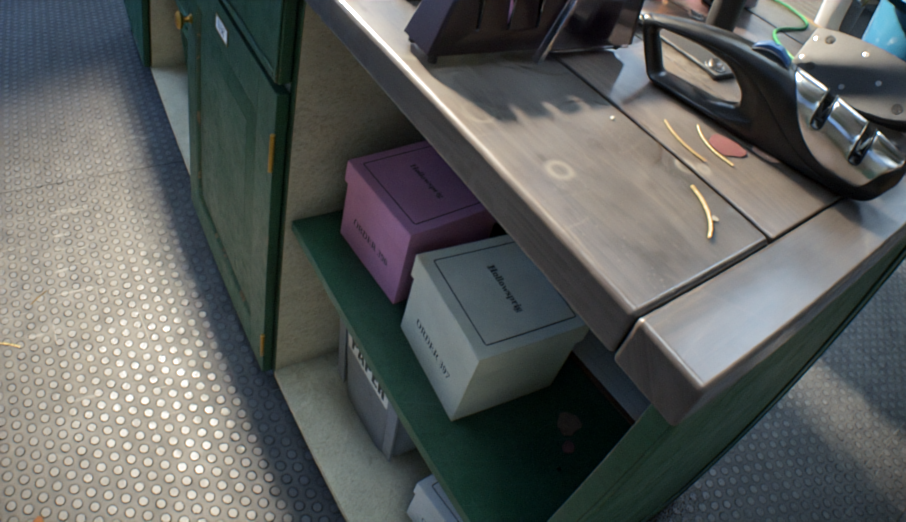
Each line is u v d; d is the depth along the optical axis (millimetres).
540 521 586
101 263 1371
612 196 365
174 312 1307
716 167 412
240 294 1167
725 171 410
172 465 1024
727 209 374
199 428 1098
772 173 420
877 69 491
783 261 338
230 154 1040
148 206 1553
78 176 1588
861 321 1607
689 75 531
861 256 354
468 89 438
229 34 933
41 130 1709
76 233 1427
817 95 403
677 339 278
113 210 1516
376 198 782
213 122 1118
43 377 1101
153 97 1942
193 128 1291
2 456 948
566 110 439
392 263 787
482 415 689
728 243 345
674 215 359
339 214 929
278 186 866
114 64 2059
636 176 386
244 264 1090
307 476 1062
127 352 1198
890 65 483
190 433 1085
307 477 1060
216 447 1073
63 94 1870
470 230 800
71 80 1939
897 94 468
